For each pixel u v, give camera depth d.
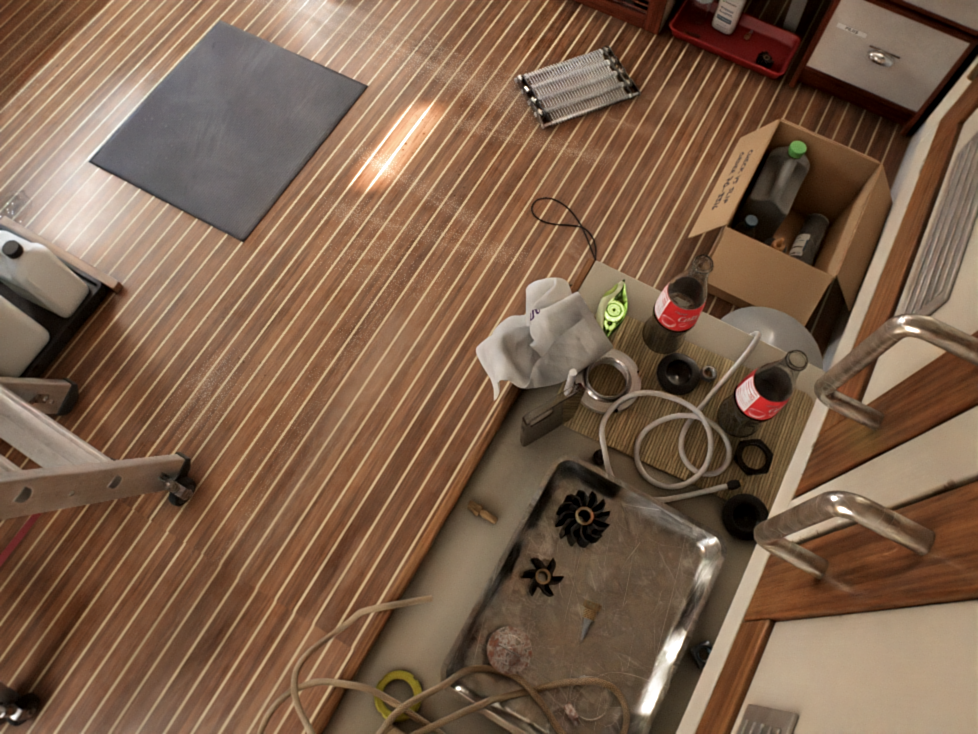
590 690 0.864
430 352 2.000
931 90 2.090
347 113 2.306
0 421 1.618
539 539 0.930
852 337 0.504
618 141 2.269
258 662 1.703
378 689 0.856
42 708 1.659
